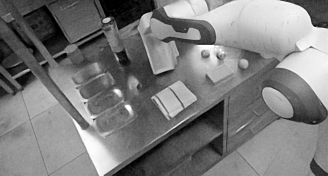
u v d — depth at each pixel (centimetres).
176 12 69.4
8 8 102.5
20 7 200.3
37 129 214.7
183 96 106.1
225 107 114.3
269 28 45.6
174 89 107.2
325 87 42.1
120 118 105.5
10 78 231.9
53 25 254.2
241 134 150.7
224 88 106.3
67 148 198.7
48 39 258.8
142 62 123.6
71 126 211.0
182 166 154.8
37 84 248.3
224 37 55.6
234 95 111.7
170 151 130.3
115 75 121.1
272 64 112.6
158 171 124.9
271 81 44.4
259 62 111.9
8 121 225.3
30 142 207.8
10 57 247.8
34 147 204.2
